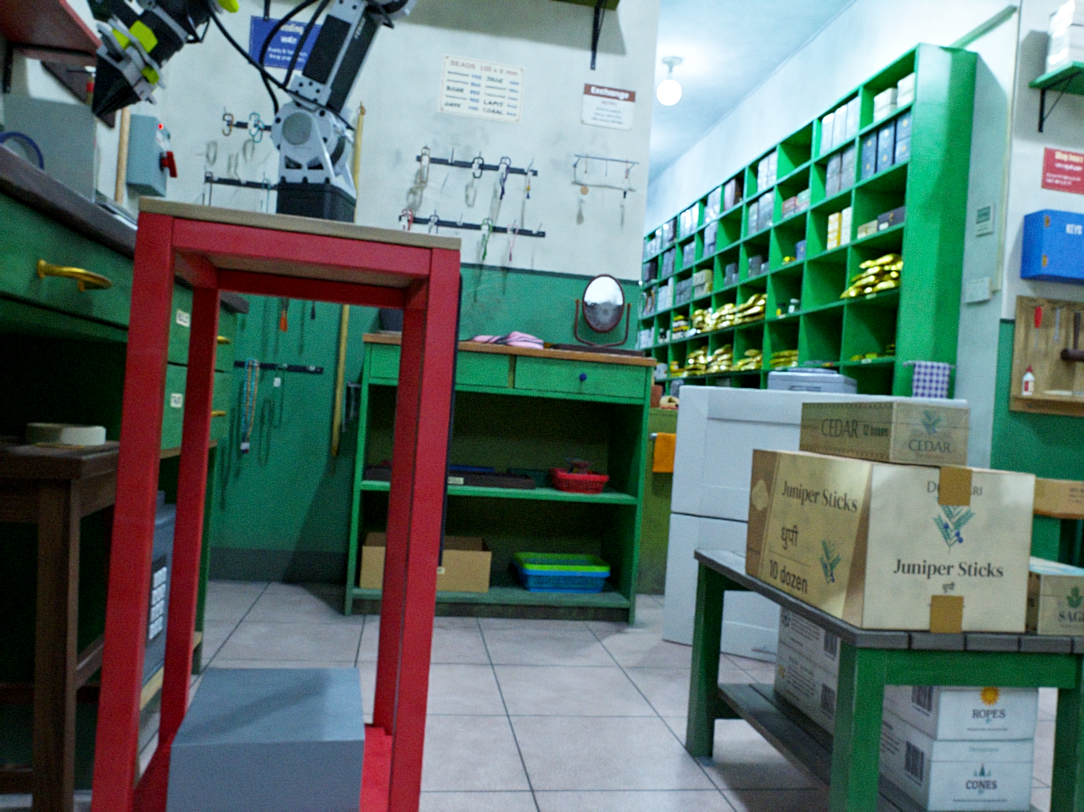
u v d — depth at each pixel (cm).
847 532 109.6
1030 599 111.5
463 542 281.1
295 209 102.0
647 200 835.0
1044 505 310.0
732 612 231.0
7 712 126.3
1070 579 110.9
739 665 220.8
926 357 348.2
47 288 89.0
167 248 84.2
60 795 94.7
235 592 259.9
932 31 377.5
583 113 296.7
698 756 157.7
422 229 287.2
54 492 96.8
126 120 213.9
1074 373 330.5
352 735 96.2
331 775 94.6
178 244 84.6
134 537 83.6
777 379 350.6
